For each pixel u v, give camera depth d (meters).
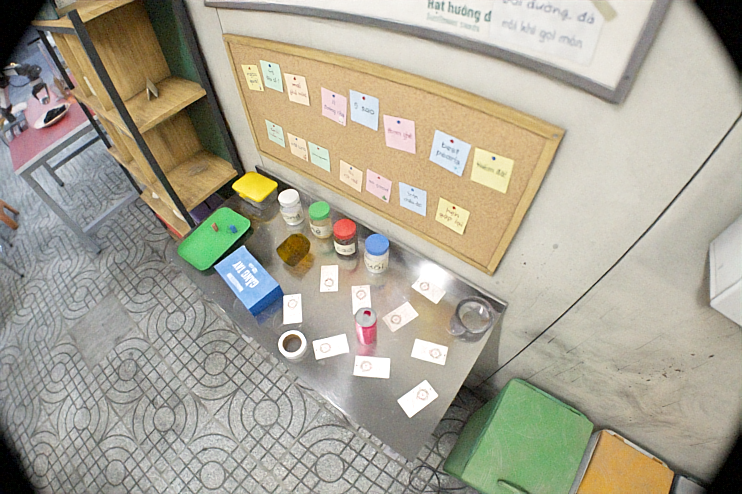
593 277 0.602
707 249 0.398
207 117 1.123
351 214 1.033
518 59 0.407
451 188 0.679
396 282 0.944
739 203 0.323
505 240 0.676
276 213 1.110
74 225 1.769
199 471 1.270
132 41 0.871
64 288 1.847
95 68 0.641
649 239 0.465
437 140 0.611
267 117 0.912
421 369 0.794
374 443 1.367
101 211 2.277
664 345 0.576
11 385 1.417
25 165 1.337
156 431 1.364
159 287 1.856
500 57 0.422
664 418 0.718
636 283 0.537
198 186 1.209
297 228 1.068
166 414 1.418
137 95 0.981
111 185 2.464
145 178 1.260
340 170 0.878
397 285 0.938
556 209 0.559
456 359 0.806
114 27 0.795
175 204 1.085
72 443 1.277
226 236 1.051
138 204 2.300
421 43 0.494
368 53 0.571
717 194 0.342
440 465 1.301
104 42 0.796
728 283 0.310
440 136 0.600
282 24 0.633
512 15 0.369
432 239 0.837
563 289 0.681
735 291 0.293
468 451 0.919
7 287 1.845
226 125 1.134
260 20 0.658
